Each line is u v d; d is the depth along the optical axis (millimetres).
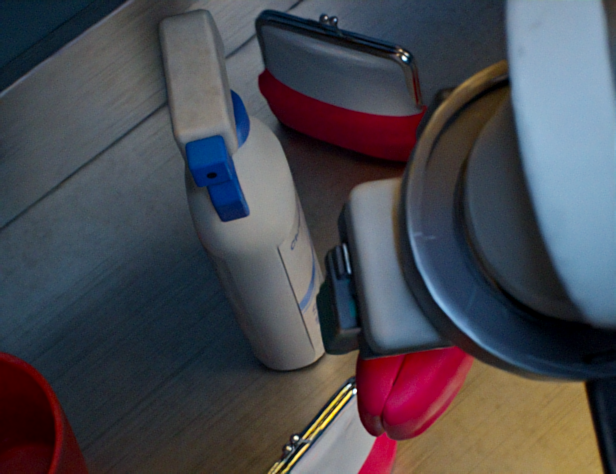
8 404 653
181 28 510
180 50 503
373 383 387
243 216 533
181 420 685
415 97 693
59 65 716
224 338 708
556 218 156
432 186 248
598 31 151
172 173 775
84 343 721
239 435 675
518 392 662
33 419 663
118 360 711
